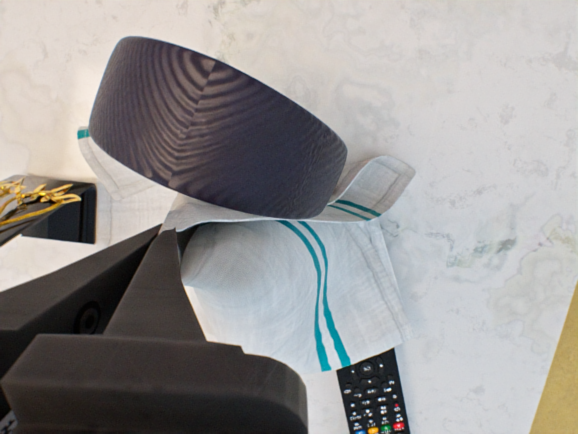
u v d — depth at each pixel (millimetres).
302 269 197
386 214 312
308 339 260
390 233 314
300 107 150
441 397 335
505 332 327
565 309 324
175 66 136
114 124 146
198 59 135
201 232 161
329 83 297
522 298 322
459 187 309
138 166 142
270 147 147
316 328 269
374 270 294
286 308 193
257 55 294
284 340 225
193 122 137
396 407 313
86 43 293
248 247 154
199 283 123
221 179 143
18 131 302
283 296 183
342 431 340
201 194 144
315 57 295
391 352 307
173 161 139
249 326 186
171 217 113
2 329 57
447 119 301
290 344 237
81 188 286
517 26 291
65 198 268
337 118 301
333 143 173
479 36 292
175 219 114
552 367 1292
